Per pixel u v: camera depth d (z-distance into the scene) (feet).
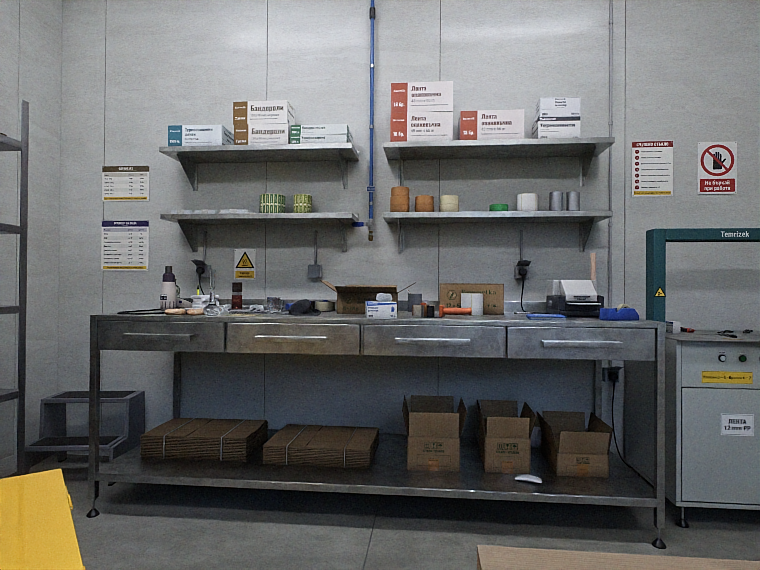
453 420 7.148
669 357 6.982
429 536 6.548
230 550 6.164
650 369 7.579
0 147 6.808
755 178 8.539
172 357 9.518
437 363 9.033
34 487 3.876
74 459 9.362
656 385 6.342
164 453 7.642
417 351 6.617
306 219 8.654
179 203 9.532
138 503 7.481
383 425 9.117
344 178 9.120
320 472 7.130
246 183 9.408
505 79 8.961
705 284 8.602
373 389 9.141
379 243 9.154
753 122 8.550
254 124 8.689
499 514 7.203
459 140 8.184
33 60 9.092
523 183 8.914
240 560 5.939
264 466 7.353
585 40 8.832
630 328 6.367
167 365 9.526
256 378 9.355
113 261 9.637
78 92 9.752
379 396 9.129
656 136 8.702
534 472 7.190
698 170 8.617
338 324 6.727
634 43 8.751
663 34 8.706
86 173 9.721
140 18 9.641
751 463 6.677
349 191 9.217
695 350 6.762
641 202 8.716
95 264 9.686
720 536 6.604
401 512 7.244
